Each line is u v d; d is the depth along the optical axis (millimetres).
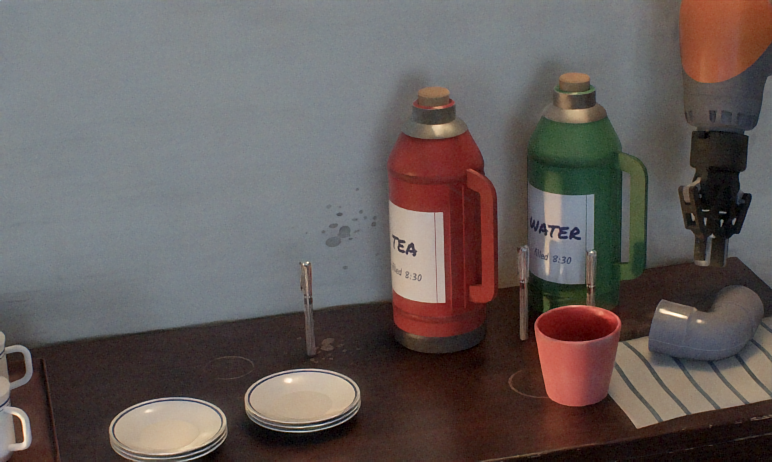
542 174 2199
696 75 2151
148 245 2284
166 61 2198
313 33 2232
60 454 2002
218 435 1976
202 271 2317
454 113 2152
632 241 2217
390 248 2233
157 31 2180
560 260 2227
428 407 2089
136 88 2201
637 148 2409
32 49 2148
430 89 2159
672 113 2402
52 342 2301
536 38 2311
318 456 1984
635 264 2226
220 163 2267
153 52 2189
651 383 2124
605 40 2336
